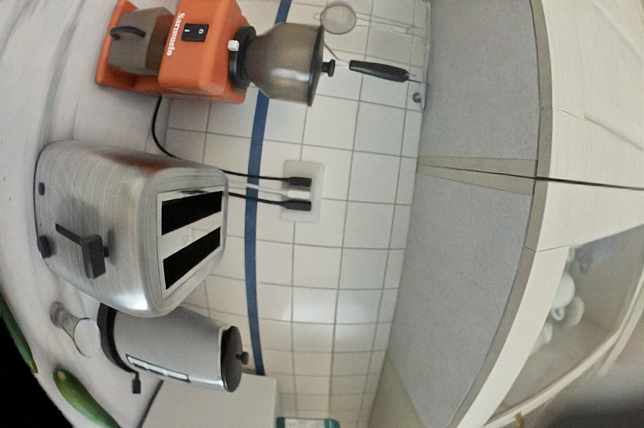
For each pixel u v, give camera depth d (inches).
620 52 10.02
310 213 17.79
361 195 18.99
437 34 18.32
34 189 2.85
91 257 3.31
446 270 13.40
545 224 7.64
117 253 4.39
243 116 16.87
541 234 7.60
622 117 9.77
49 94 3.65
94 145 5.78
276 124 17.46
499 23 10.77
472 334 9.64
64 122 4.97
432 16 19.47
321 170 17.94
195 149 15.99
